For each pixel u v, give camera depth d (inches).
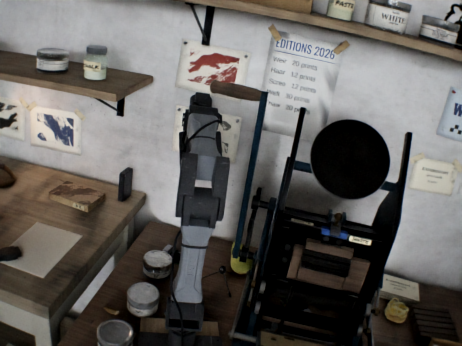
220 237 59.30
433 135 48.66
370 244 37.30
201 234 33.78
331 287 39.67
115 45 52.72
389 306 48.11
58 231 46.77
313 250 38.62
